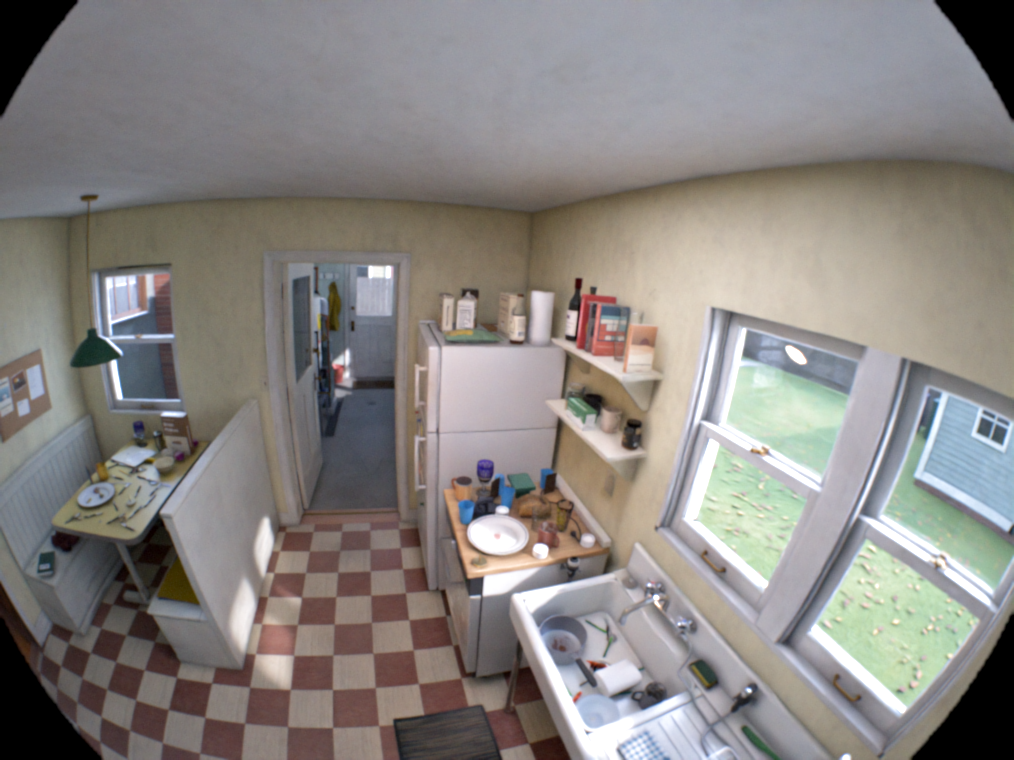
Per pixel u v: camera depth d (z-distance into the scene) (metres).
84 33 0.184
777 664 0.764
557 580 1.567
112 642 1.205
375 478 3.582
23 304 1.234
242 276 2.185
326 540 2.645
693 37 0.403
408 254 2.457
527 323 2.766
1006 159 0.208
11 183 0.534
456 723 1.441
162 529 2.276
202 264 2.074
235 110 0.705
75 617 1.098
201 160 1.089
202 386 2.274
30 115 0.271
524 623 1.215
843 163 0.654
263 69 0.533
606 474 1.752
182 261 2.021
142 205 1.815
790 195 0.822
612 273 1.706
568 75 0.600
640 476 1.501
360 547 2.639
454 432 2.026
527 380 2.055
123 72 0.368
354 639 1.858
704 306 1.174
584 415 1.609
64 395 1.713
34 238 1.250
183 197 1.784
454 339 1.943
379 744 1.268
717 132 0.734
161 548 2.092
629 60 0.511
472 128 0.952
